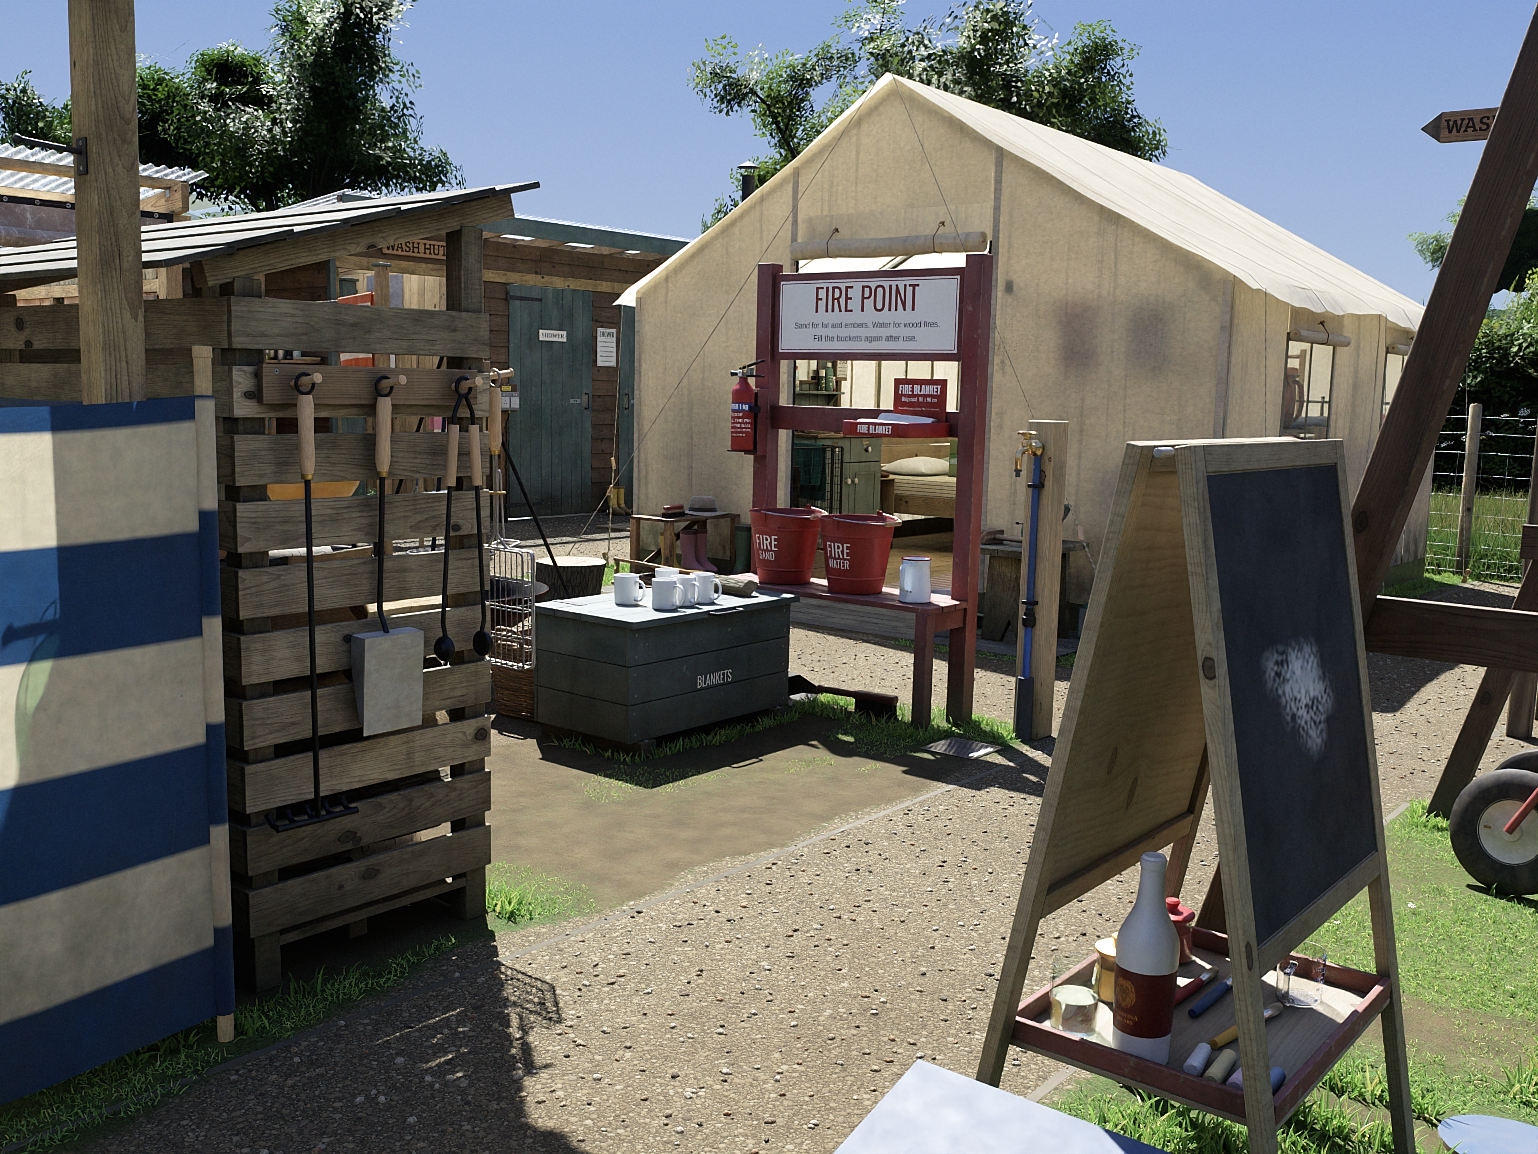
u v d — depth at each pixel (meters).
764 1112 2.236
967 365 4.735
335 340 2.572
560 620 4.462
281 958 2.780
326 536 2.604
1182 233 6.870
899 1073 2.375
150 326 2.587
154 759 2.258
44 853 2.110
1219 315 6.232
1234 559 1.712
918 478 10.110
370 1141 2.118
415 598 2.782
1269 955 1.698
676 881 3.276
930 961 2.849
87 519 2.122
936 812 3.865
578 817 3.741
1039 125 8.305
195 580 2.294
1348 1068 2.424
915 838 3.635
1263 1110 1.649
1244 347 6.371
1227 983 2.072
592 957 2.828
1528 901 3.266
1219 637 1.648
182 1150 2.076
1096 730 1.845
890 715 4.959
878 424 4.679
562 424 12.072
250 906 2.563
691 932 2.971
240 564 2.499
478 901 3.018
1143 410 6.503
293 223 2.598
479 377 2.722
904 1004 2.645
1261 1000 1.668
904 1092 1.755
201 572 2.299
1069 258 6.662
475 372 2.807
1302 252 9.142
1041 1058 2.441
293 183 26.110
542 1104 2.243
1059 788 1.779
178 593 2.267
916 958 2.863
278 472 2.512
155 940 2.293
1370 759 2.058
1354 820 1.993
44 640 2.084
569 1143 2.129
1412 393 2.074
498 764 4.240
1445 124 4.906
